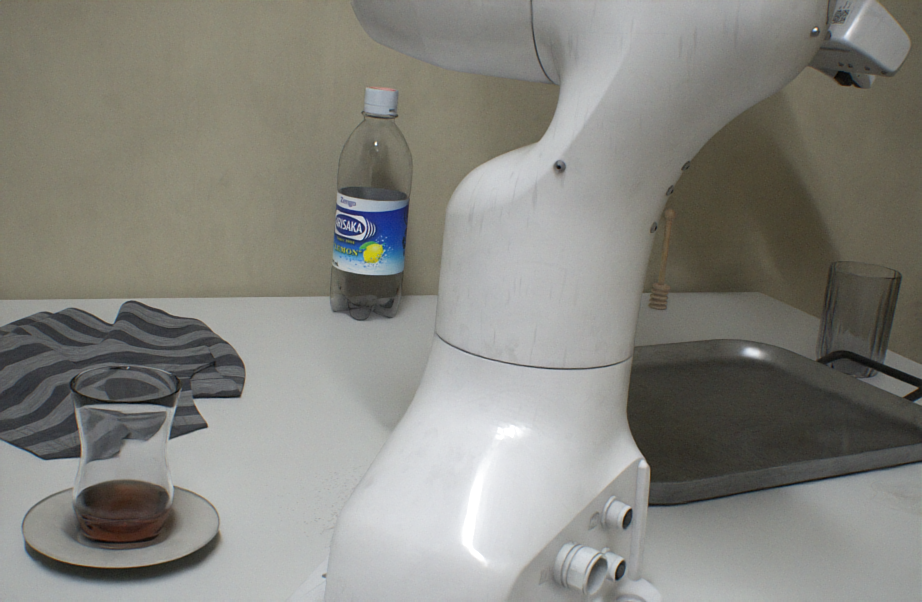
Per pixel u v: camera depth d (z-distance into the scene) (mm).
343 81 1188
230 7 1126
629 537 660
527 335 602
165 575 649
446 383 628
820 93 1412
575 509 601
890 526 806
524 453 599
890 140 1471
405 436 624
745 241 1431
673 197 1374
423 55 627
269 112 1168
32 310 1085
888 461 902
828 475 873
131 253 1156
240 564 669
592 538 622
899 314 1558
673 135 571
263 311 1154
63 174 1111
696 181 1380
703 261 1416
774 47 537
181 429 843
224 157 1164
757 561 736
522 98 1267
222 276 1197
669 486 787
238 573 659
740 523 787
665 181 595
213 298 1181
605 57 554
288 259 1218
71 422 822
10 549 660
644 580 674
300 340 1077
